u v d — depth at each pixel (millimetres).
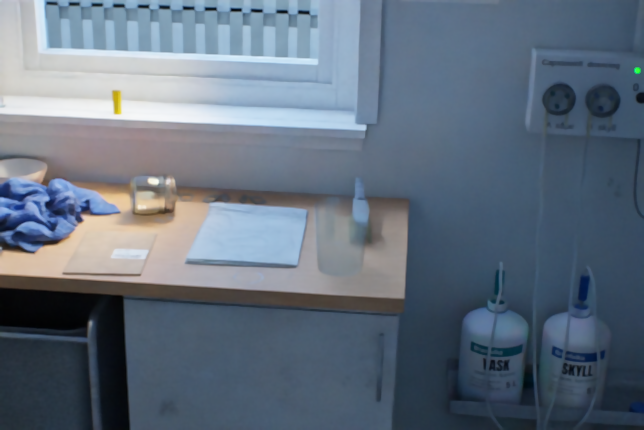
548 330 2576
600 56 2401
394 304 2089
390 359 2178
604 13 2444
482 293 2733
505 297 2731
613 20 2448
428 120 2581
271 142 2632
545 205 2629
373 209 2575
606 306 2711
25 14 2727
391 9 2492
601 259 2666
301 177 2669
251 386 2236
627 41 2462
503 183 2620
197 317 2189
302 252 2300
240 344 2202
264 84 2715
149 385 2261
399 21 2500
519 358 2574
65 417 2316
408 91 2560
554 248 2668
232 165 2676
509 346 2543
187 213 2518
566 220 2638
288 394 2234
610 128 2456
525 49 2494
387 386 2202
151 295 2138
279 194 2666
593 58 2401
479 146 2592
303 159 2651
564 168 2589
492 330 2526
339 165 2647
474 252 2694
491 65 2516
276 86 2714
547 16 2460
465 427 2884
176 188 2692
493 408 2593
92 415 2288
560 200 2620
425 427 2897
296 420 2255
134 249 2283
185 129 2592
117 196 2624
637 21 2421
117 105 2614
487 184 2625
